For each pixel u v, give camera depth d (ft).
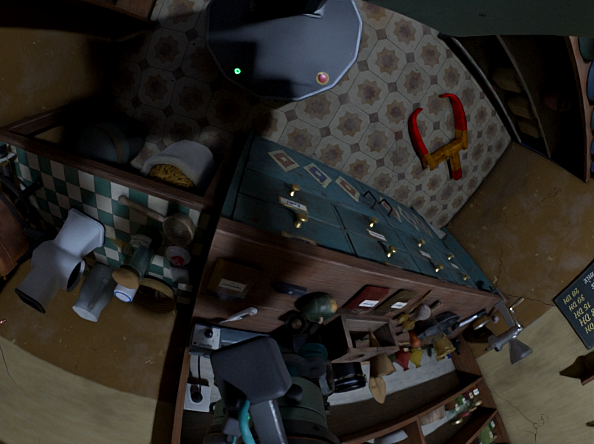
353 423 1.849
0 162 0.705
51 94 1.354
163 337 1.917
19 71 0.790
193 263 1.766
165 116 2.899
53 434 0.574
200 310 1.436
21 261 0.782
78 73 1.617
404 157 3.672
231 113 3.022
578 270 1.568
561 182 2.120
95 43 1.595
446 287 1.641
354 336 2.035
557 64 1.424
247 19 1.626
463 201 4.479
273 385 0.180
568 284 1.692
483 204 3.978
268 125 3.201
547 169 2.439
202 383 1.704
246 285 1.141
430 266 2.130
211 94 2.795
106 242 1.546
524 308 2.395
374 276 1.303
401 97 2.947
